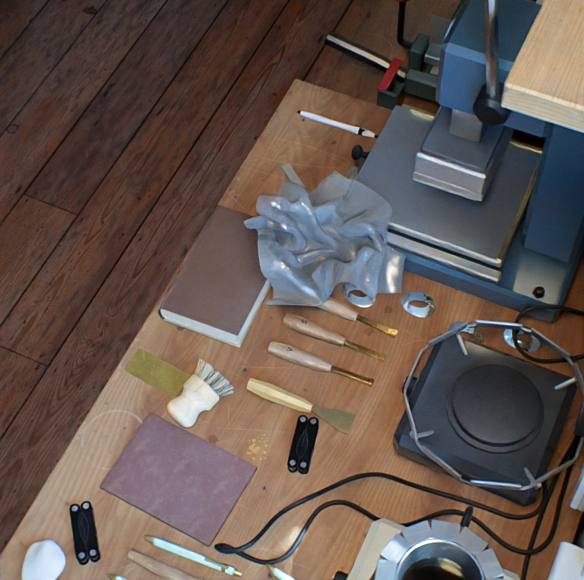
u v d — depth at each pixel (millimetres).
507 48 1293
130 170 2854
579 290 1553
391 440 1434
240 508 1388
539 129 1336
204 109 2963
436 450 1362
